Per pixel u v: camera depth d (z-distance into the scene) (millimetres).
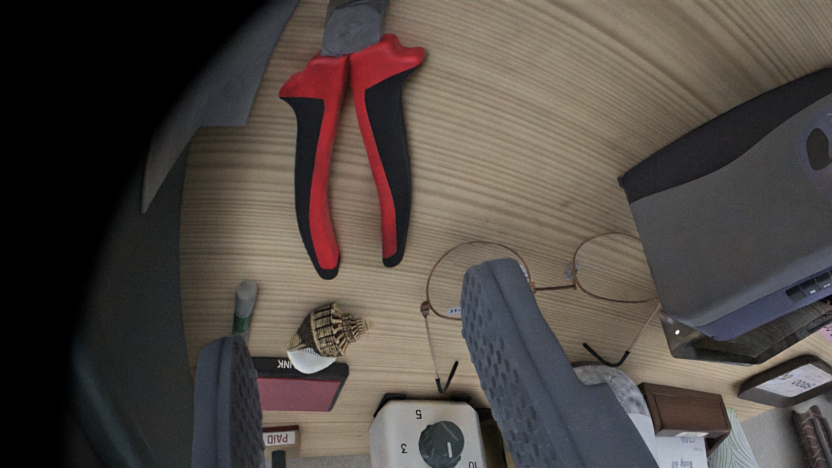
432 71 85
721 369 490
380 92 75
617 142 157
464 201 159
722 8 92
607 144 156
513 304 83
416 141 114
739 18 98
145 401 64
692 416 509
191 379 137
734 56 118
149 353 62
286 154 79
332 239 131
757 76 130
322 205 107
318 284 157
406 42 67
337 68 55
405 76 75
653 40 104
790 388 623
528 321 83
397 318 219
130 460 55
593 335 333
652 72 121
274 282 135
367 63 61
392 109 85
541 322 85
